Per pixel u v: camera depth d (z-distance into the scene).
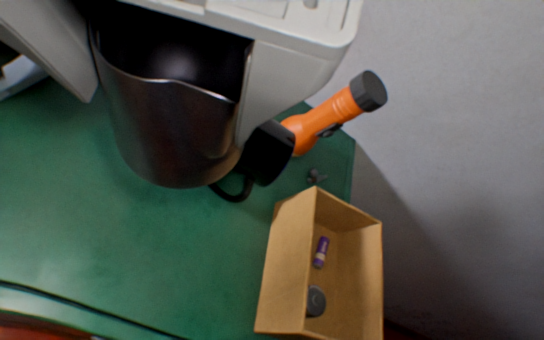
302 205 0.436
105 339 0.361
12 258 0.293
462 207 0.788
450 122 0.590
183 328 0.358
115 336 0.321
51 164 0.337
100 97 0.392
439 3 0.434
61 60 0.124
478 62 0.488
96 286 0.324
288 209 0.458
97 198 0.352
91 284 0.322
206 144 0.160
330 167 0.599
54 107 0.357
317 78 0.083
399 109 0.592
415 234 0.940
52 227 0.319
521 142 0.591
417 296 1.347
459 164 0.672
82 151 0.359
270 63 0.082
